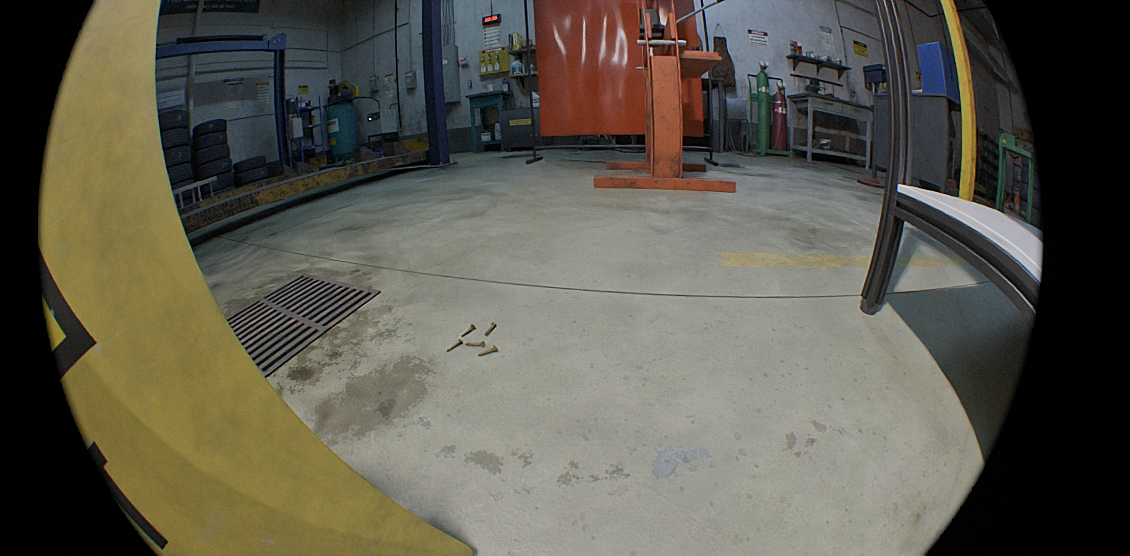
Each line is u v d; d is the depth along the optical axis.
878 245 0.309
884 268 0.294
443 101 2.887
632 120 2.378
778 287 0.472
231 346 0.075
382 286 0.589
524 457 0.242
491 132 4.921
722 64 3.531
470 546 0.152
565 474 0.221
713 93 3.767
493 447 0.253
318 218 1.251
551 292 0.545
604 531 0.163
